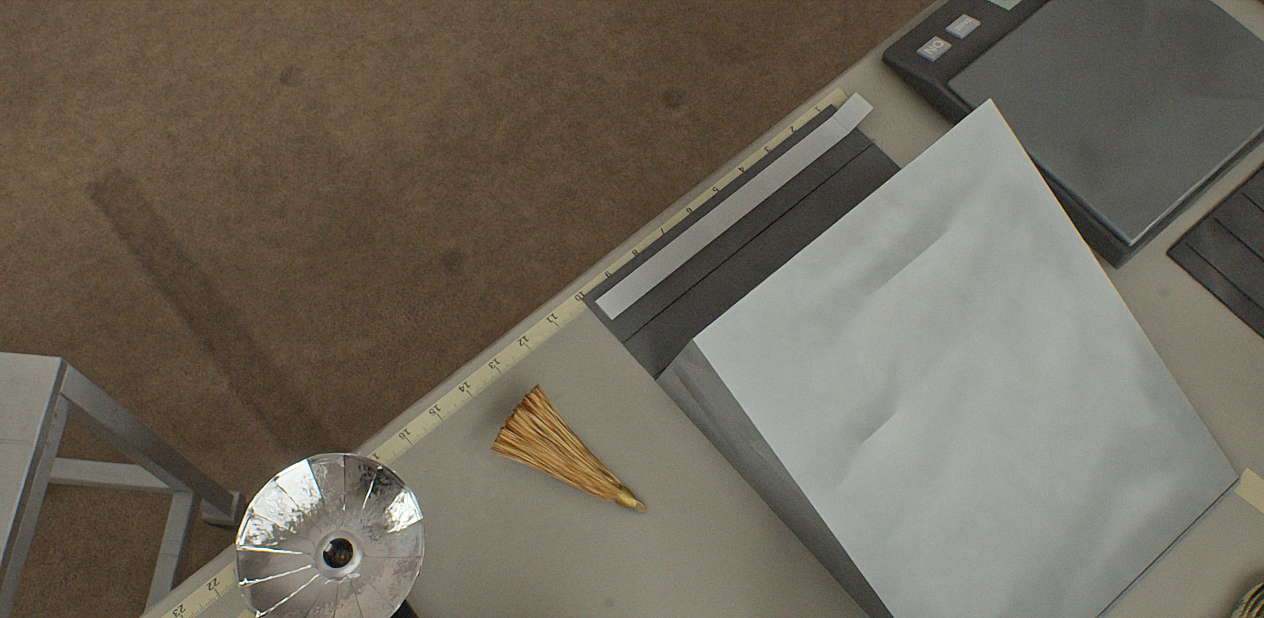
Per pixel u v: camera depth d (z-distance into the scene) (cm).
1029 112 86.3
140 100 181.9
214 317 167.7
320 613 74.7
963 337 74.0
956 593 73.5
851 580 74.9
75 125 180.5
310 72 183.0
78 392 109.7
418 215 173.0
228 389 163.5
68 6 189.0
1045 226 75.8
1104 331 76.7
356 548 76.7
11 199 175.9
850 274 72.1
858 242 72.3
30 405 104.5
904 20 183.5
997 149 75.1
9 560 100.7
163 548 134.8
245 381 163.9
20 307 169.2
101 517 157.2
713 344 69.8
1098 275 76.8
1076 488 76.0
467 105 179.9
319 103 180.8
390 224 172.5
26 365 106.0
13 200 175.8
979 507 74.0
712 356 69.7
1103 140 85.2
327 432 160.7
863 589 74.0
